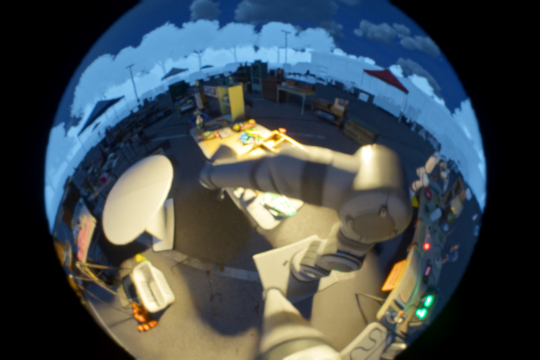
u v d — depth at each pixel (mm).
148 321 536
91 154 4578
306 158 172
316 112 3434
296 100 4685
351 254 207
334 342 548
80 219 574
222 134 1565
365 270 1115
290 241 1481
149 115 5739
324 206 178
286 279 505
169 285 1037
